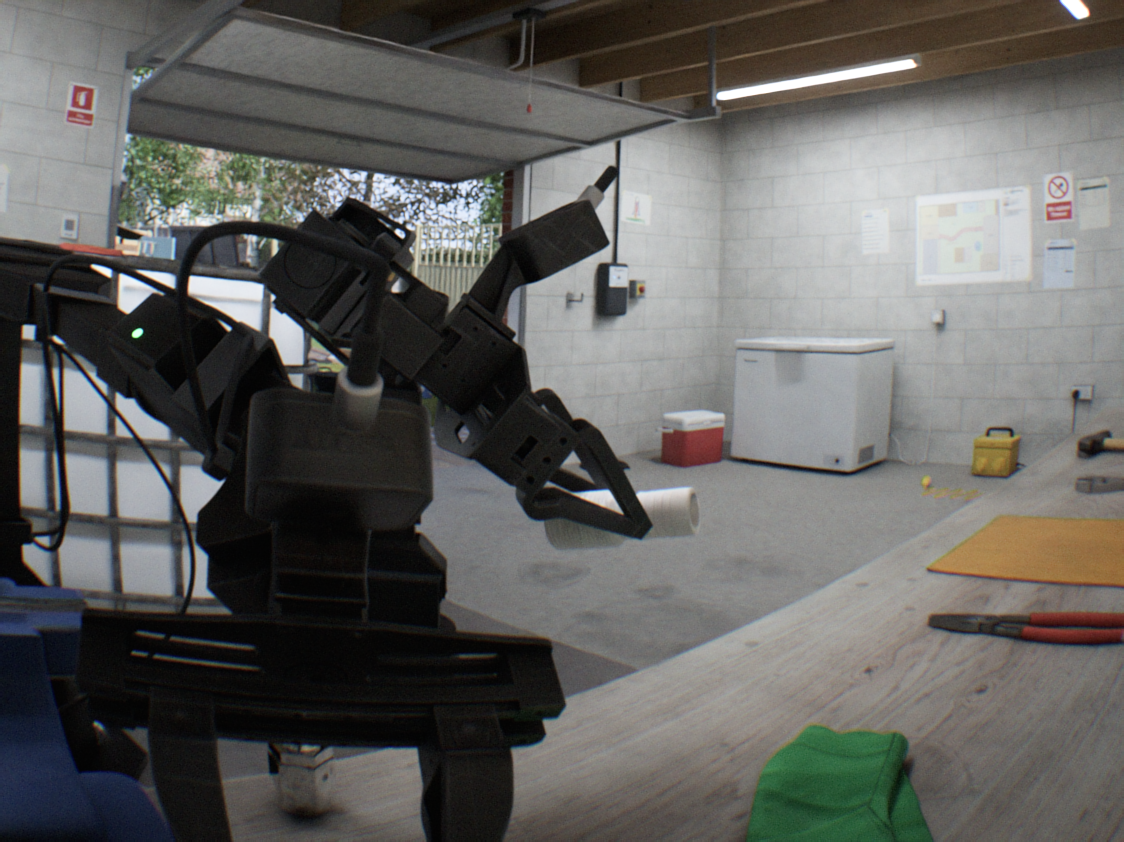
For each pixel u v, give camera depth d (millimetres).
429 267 9996
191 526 1792
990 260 4979
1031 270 4747
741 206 6589
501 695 221
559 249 426
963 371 4950
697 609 2702
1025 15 4194
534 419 361
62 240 3579
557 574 3118
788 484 4692
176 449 1822
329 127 4609
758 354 5475
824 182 6067
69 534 1670
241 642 211
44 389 1713
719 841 310
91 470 1738
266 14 3078
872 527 3621
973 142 5230
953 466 4773
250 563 256
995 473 4334
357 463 194
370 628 217
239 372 313
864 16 4337
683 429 5344
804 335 5934
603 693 511
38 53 3619
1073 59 4764
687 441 5327
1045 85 4893
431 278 9922
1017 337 4719
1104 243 4402
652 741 434
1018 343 4704
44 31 3650
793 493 4457
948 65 5118
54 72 3664
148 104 4022
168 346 326
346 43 3321
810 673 524
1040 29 4114
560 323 5509
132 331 341
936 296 5222
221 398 313
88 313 416
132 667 190
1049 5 4089
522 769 397
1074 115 4706
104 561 1694
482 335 421
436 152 5121
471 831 171
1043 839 246
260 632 210
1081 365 4342
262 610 260
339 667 226
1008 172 4999
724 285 6564
